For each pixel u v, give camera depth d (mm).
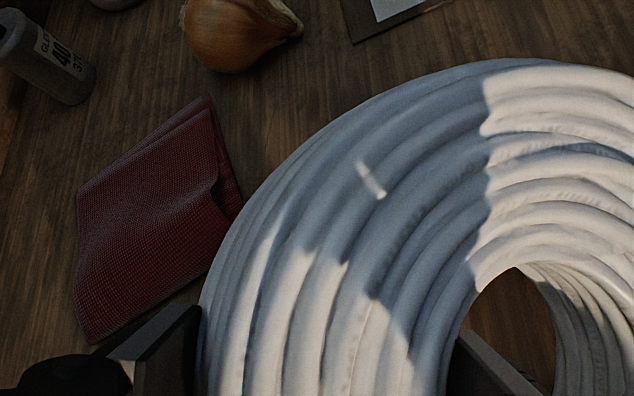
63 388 58
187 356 97
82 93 442
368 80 306
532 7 274
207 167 327
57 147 438
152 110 395
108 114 422
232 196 306
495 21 281
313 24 350
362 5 331
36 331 350
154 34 442
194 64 395
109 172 377
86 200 378
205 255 284
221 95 364
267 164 315
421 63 293
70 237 376
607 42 246
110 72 449
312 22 352
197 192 306
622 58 239
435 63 288
